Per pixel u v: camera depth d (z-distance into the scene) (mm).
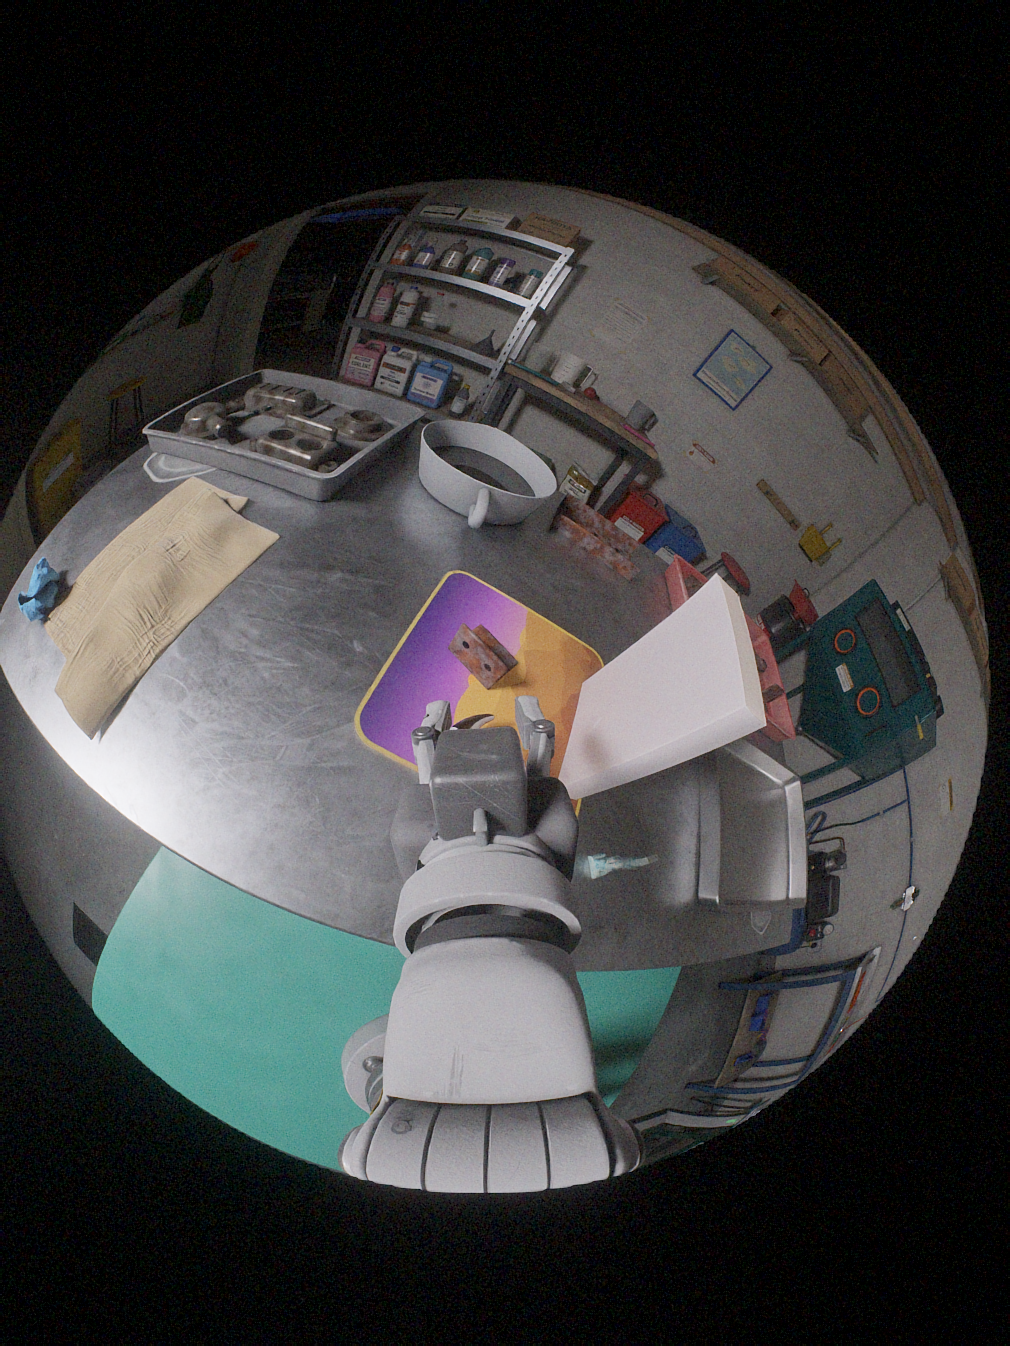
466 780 78
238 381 365
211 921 241
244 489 321
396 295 1135
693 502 1888
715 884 297
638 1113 642
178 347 901
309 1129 116
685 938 286
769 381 1010
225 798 200
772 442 1323
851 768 1265
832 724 1273
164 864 242
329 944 285
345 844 223
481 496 375
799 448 1249
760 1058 703
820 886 1057
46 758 529
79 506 201
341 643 291
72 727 150
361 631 304
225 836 189
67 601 173
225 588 265
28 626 133
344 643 293
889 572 1245
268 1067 169
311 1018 232
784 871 401
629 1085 759
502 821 82
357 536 353
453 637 337
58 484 556
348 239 2642
